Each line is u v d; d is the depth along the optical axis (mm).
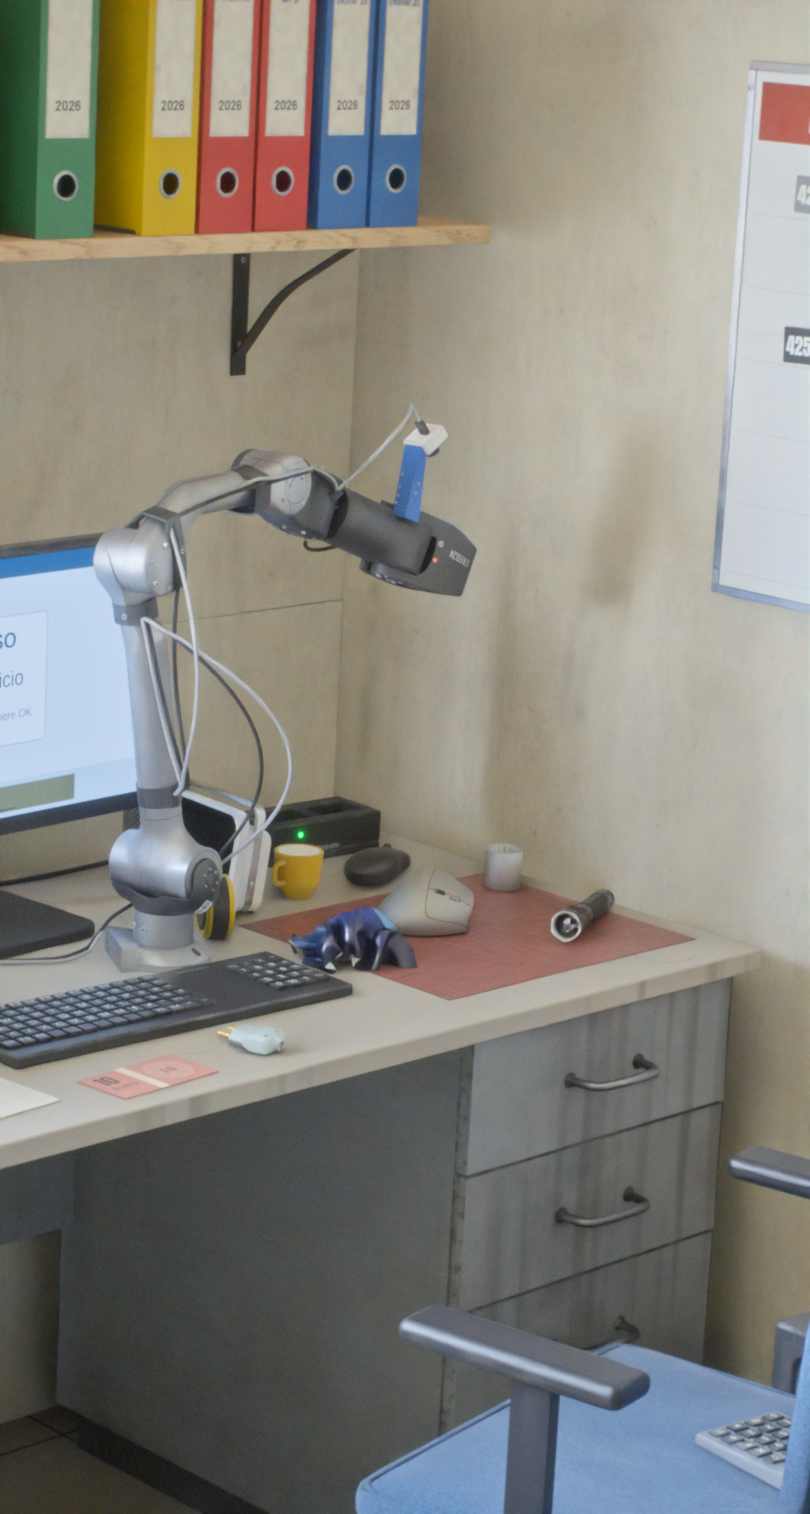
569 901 4109
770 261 3893
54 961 3770
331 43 3871
